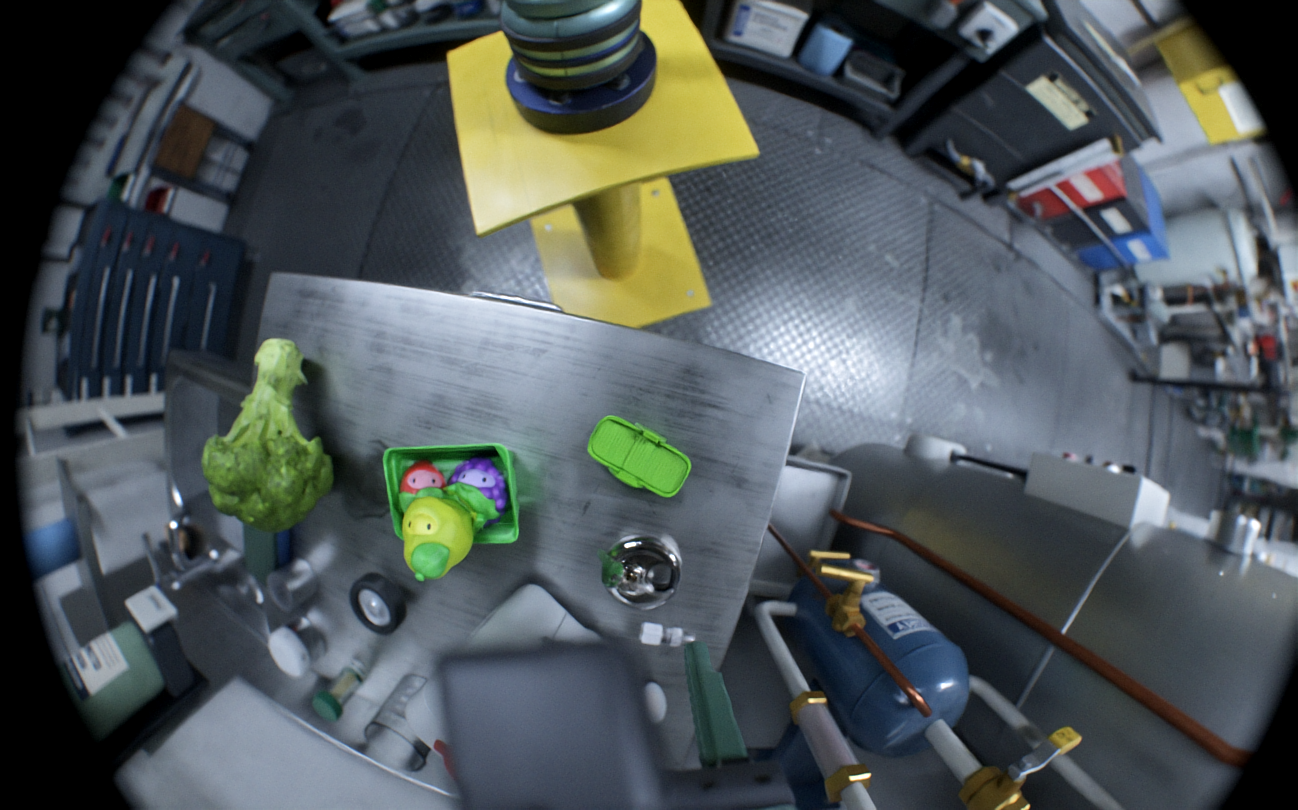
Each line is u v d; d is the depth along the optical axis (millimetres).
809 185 1196
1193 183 508
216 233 734
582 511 346
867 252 1236
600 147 390
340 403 316
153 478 424
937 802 351
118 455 234
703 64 383
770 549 835
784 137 1169
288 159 984
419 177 1085
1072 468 403
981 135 888
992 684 338
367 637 343
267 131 928
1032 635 313
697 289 1198
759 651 780
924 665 271
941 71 707
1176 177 590
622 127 388
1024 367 1336
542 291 1175
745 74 1128
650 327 1213
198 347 803
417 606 344
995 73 604
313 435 316
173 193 436
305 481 252
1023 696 283
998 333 1309
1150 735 104
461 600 347
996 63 585
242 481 192
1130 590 222
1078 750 176
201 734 134
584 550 350
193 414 380
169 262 535
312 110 960
